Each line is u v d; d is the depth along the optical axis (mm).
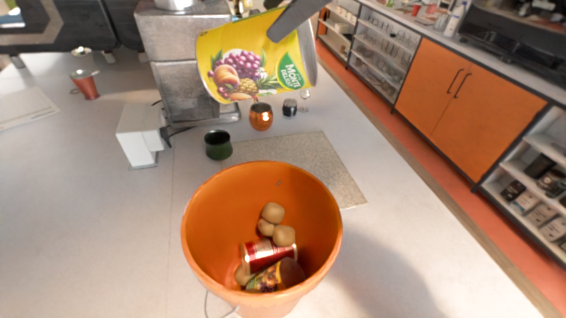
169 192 775
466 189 2102
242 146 946
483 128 1896
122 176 810
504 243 1750
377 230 723
